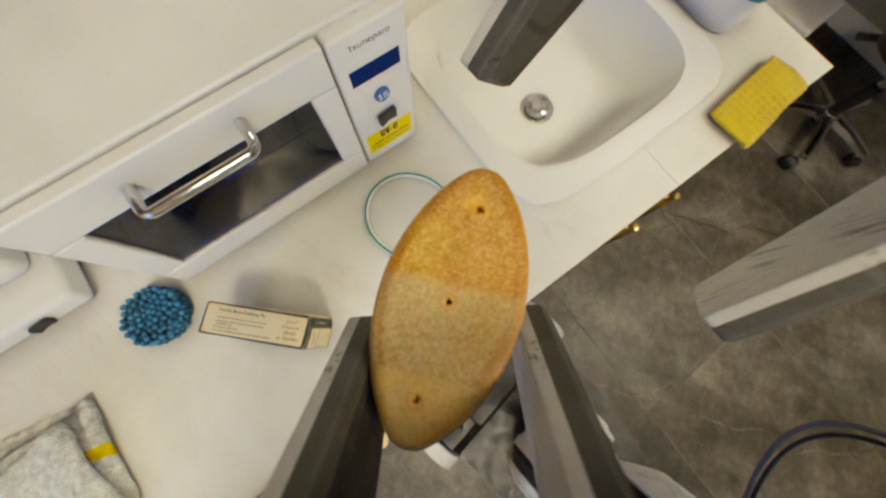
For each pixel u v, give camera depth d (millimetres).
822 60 540
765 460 358
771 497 1211
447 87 505
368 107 370
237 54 265
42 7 269
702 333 1323
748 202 1439
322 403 64
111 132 249
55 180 245
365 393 72
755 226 1418
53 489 362
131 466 399
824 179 1470
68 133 248
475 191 75
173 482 397
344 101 345
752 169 1471
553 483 56
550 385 63
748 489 370
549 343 74
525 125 648
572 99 662
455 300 72
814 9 1406
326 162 449
